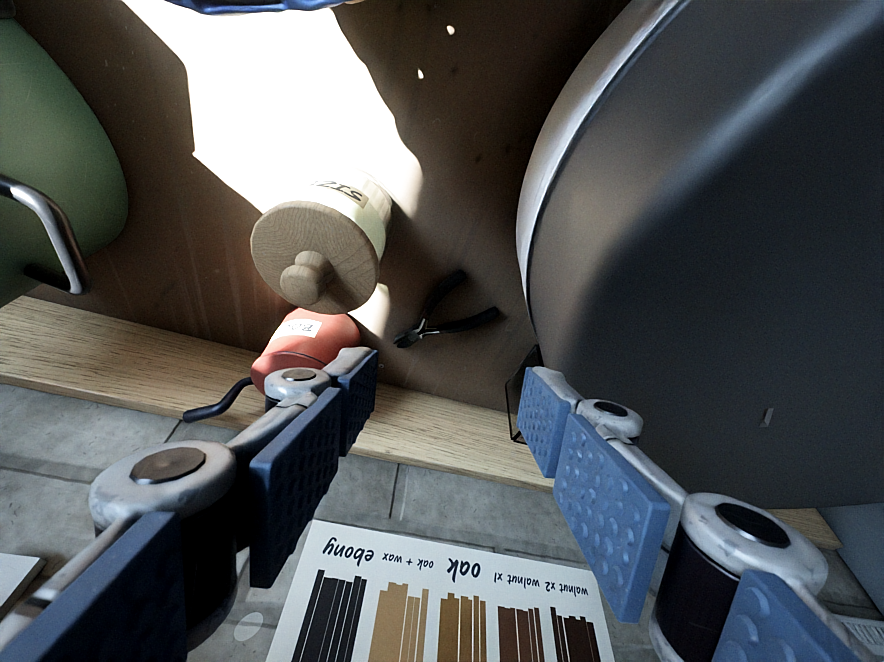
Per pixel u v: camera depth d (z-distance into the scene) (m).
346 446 0.094
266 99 0.218
